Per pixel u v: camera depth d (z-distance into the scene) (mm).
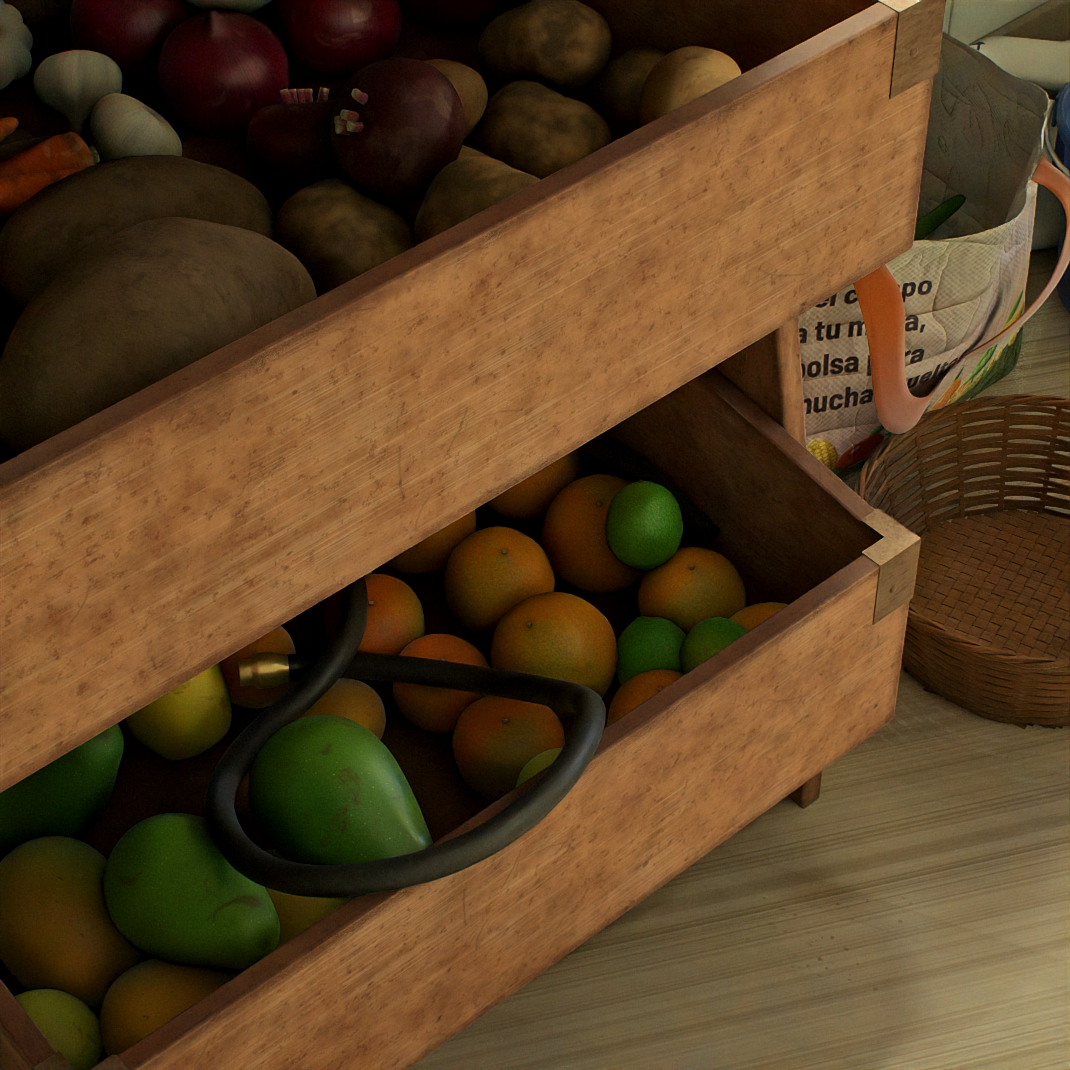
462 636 1587
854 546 1465
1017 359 2007
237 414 1019
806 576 1522
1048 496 1890
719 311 1218
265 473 1051
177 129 1377
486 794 1472
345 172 1244
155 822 1340
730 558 1582
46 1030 1316
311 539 1098
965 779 1716
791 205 1209
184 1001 1308
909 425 1805
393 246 1224
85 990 1352
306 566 1106
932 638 1698
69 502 980
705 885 1653
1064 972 1599
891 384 1735
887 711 1534
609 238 1124
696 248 1175
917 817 1692
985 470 1882
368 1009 1301
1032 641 1803
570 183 1087
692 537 1574
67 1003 1332
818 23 1261
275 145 1284
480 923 1331
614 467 1603
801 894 1647
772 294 1242
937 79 1926
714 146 1140
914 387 1822
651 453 1596
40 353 1042
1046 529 1886
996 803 1700
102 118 1313
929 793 1707
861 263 1283
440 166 1224
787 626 1385
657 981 1598
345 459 1083
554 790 1268
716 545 1588
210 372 998
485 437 1144
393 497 1122
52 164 1255
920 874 1657
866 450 1862
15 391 1044
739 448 1512
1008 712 1734
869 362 1780
